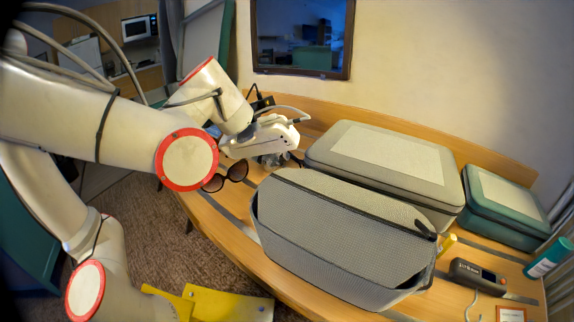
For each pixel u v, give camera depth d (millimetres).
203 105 253
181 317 249
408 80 464
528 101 279
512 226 240
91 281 106
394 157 381
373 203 228
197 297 550
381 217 198
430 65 408
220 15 645
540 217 222
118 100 109
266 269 264
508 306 157
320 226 200
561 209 281
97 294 98
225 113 284
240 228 324
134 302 159
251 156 425
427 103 466
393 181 317
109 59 1429
